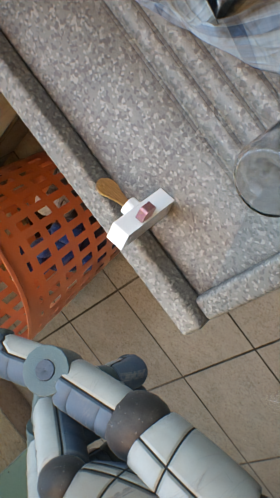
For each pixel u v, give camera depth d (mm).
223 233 468
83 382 205
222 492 178
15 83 494
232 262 476
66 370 207
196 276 507
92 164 503
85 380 205
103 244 1511
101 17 440
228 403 1702
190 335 1661
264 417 1641
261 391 1599
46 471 194
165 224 500
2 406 2375
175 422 195
